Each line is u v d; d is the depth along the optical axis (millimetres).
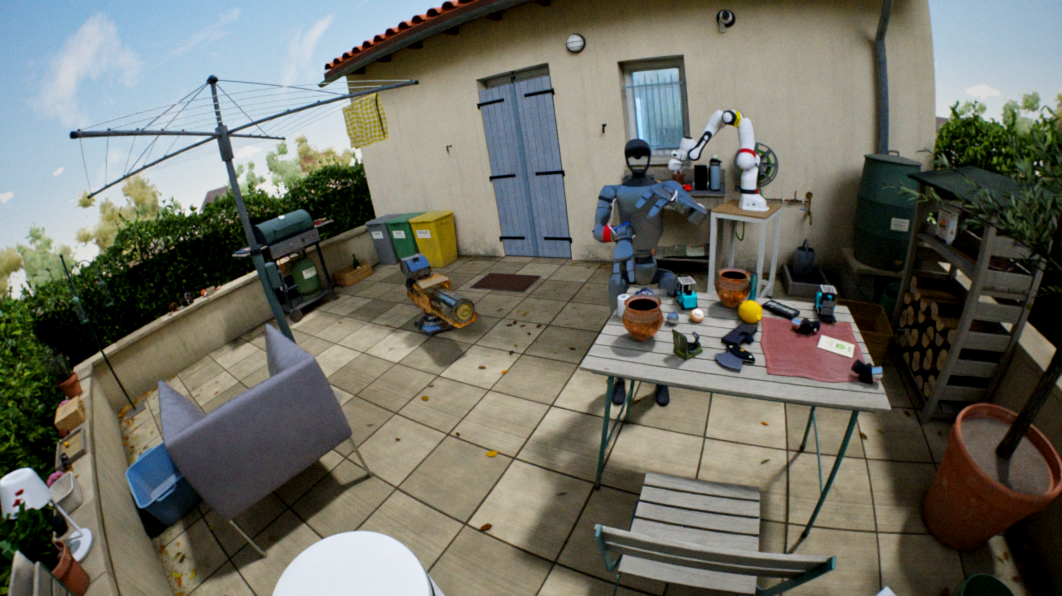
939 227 1275
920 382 1277
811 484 1173
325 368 2661
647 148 1402
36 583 234
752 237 2992
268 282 1858
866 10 1620
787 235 2812
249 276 3593
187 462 950
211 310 3180
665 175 3099
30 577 240
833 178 2399
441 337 2883
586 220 3772
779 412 1588
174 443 920
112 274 2426
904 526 810
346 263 4678
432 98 4006
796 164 2531
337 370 2618
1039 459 439
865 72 1875
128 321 2675
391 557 613
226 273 3729
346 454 1802
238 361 2936
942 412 1093
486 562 1197
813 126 2321
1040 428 537
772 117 2477
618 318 1321
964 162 1469
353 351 2855
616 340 1192
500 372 2348
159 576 927
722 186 2755
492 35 3325
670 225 3353
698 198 2637
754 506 785
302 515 1429
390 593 538
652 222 1525
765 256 2994
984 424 683
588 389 2067
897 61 1664
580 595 1027
